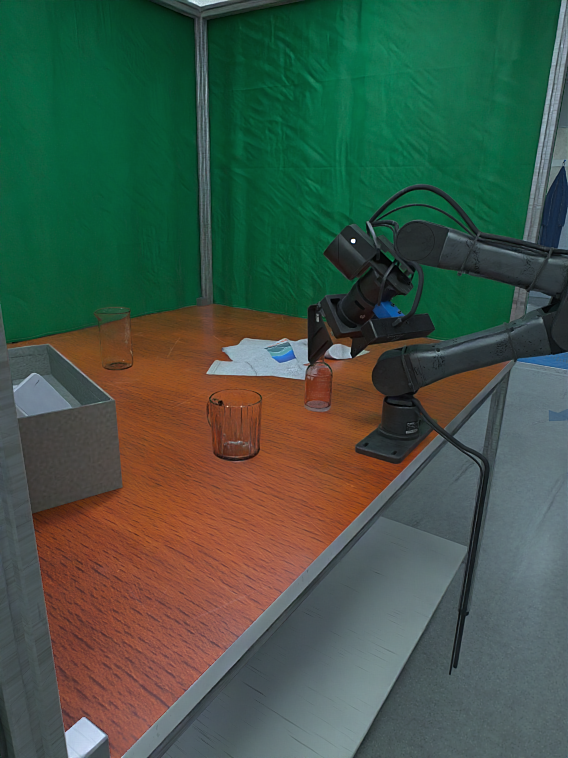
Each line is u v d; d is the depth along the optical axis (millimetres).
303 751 1027
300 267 1739
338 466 796
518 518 2220
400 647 1272
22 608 288
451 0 1317
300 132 1622
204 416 966
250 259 1856
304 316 1785
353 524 664
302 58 1561
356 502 702
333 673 1198
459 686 1440
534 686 1446
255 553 596
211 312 1842
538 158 1265
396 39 1409
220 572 565
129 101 1559
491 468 1512
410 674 1473
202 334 1543
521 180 1333
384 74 1447
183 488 726
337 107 1538
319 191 1643
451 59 1352
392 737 1299
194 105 1768
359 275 820
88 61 1430
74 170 1462
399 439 862
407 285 809
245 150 1755
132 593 532
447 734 1309
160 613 507
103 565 571
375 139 1506
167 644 472
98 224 1556
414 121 1434
